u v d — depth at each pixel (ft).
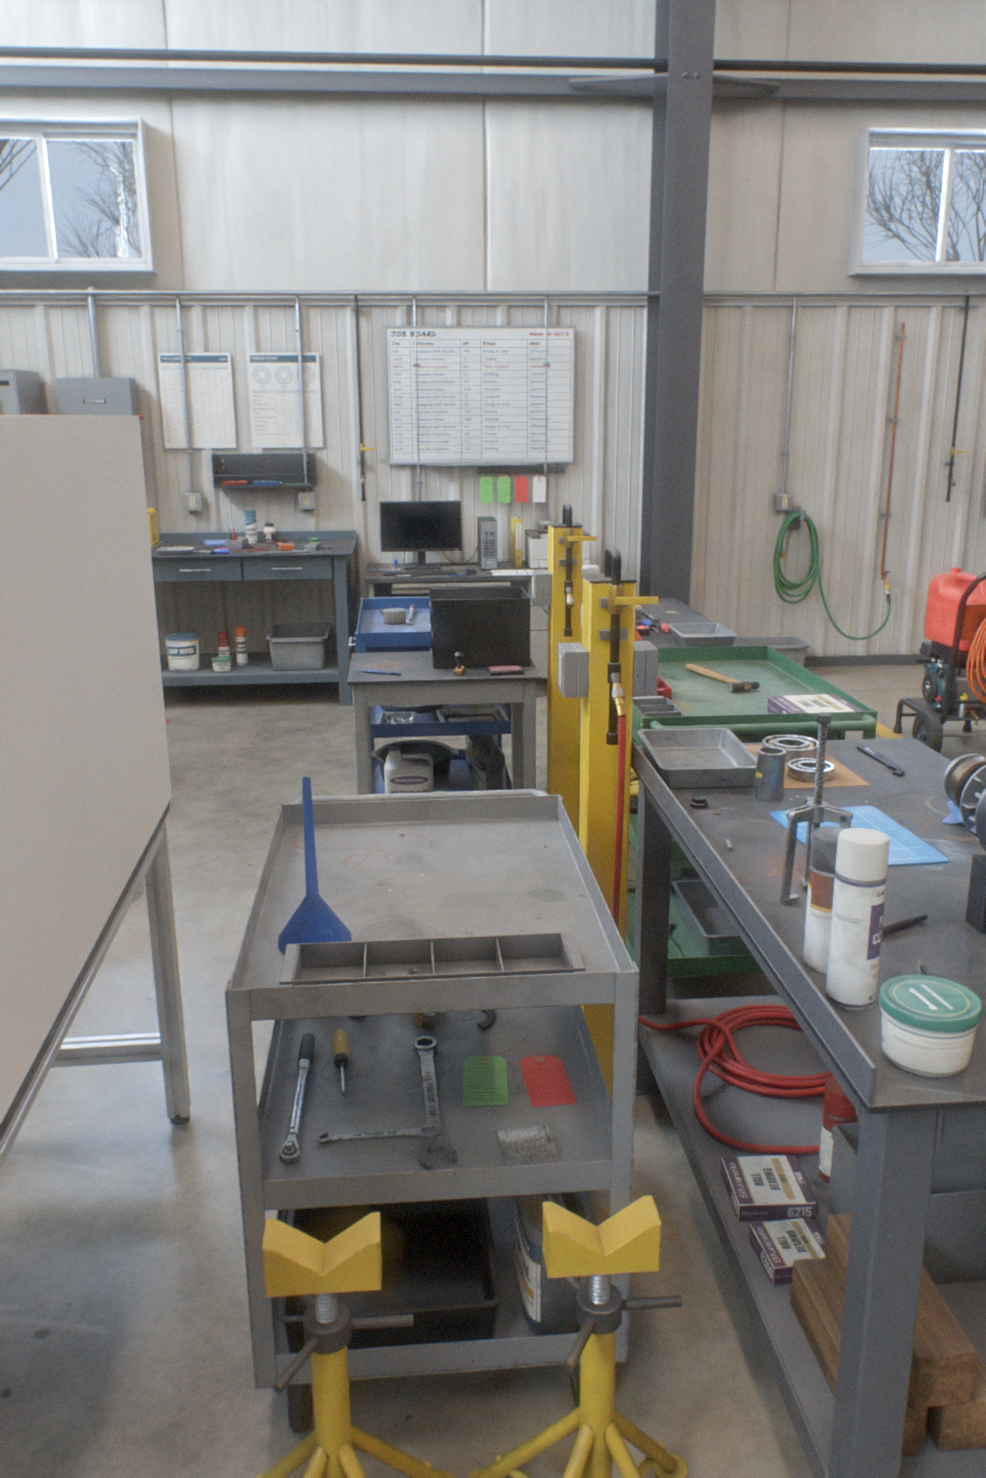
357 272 22.978
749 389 23.782
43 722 5.375
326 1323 5.005
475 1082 6.779
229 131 22.152
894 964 5.433
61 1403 6.532
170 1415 6.449
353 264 22.926
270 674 22.056
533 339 23.042
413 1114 6.482
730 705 10.702
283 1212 7.263
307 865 6.062
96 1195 8.281
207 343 22.660
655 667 8.279
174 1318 7.144
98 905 6.284
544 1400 6.530
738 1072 8.305
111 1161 8.659
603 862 8.659
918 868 6.578
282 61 21.227
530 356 23.125
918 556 25.003
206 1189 8.337
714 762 8.566
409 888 6.927
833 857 5.193
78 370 22.605
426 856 7.429
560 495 24.055
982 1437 5.346
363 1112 6.503
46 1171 8.549
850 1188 6.638
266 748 19.458
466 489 23.858
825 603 24.524
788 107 22.894
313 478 23.467
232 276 22.824
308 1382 6.012
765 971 5.948
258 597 24.088
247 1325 7.085
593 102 22.541
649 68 21.799
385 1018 7.519
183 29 21.589
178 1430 6.353
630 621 8.179
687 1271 7.507
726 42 22.468
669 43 20.702
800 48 22.628
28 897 5.060
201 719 21.362
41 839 5.281
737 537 24.550
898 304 23.529
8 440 5.000
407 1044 7.205
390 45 21.972
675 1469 6.053
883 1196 4.597
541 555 22.696
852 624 25.352
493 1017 7.470
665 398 22.474
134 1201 8.214
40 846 5.262
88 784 6.159
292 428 23.178
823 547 24.785
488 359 23.071
